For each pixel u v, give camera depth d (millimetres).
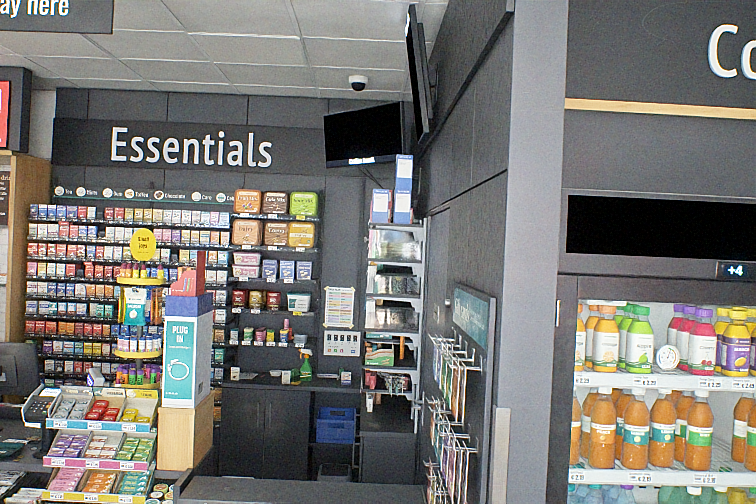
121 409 2608
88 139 5093
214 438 4703
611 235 1597
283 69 4338
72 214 4744
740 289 1611
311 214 4790
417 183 4476
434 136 3321
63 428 2540
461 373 1688
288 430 4710
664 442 1730
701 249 1601
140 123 5098
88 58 4201
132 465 2535
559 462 1608
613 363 1706
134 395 2661
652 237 1598
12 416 3204
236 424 4704
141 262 2865
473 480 1699
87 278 4743
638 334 1702
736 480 1693
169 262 4751
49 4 2222
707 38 2278
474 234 1977
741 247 1602
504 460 1531
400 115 3790
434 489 2025
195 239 4760
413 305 3948
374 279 3647
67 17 2224
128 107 5115
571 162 2293
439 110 2978
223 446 4704
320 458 5156
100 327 4755
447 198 2706
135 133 5098
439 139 3131
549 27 1525
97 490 2544
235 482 2533
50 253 4744
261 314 5148
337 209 5148
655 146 2297
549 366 1533
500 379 1532
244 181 5145
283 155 5118
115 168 5118
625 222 1597
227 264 4755
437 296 3096
